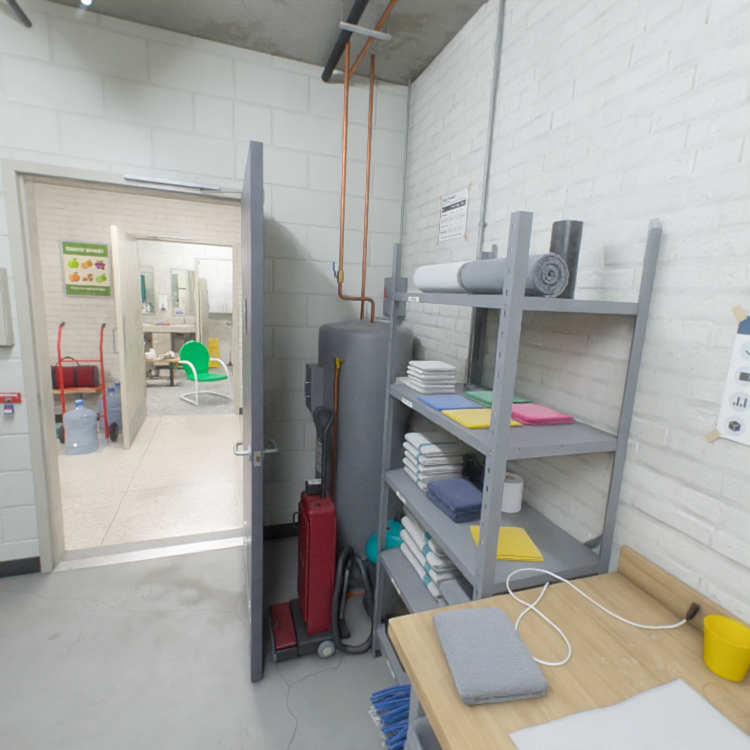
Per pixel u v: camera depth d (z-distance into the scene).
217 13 2.089
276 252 2.620
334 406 2.301
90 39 2.160
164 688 1.837
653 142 1.183
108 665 1.935
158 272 8.676
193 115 2.358
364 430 2.365
